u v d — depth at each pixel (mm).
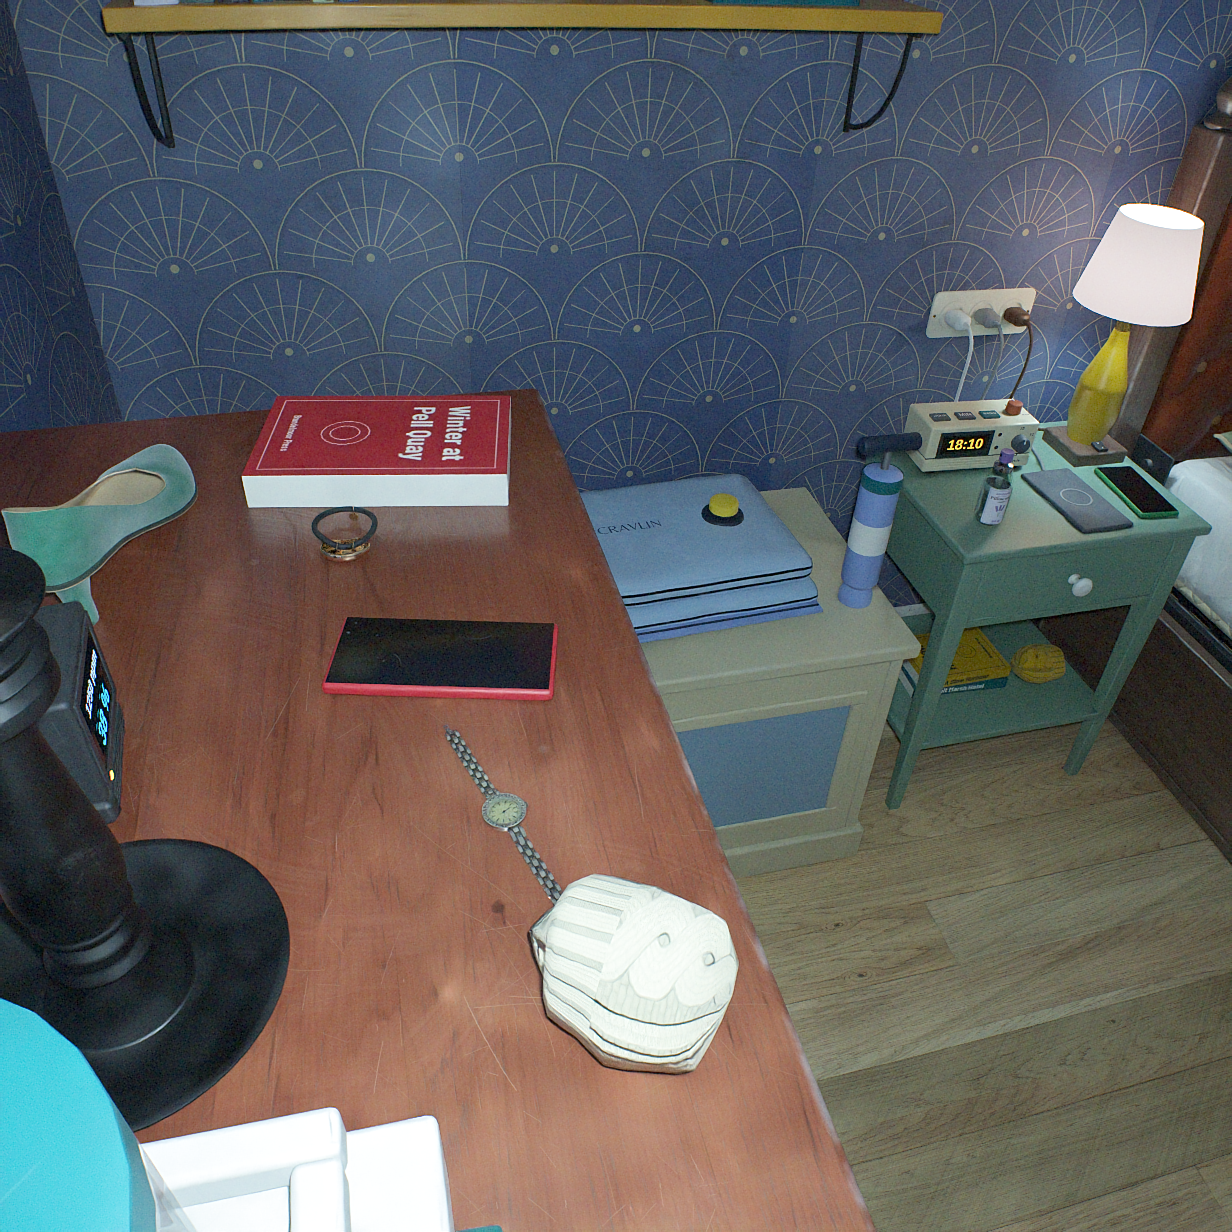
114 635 669
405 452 817
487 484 800
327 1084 438
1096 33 1445
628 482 1740
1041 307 1724
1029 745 2006
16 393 1024
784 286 1581
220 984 471
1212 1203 1318
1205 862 1786
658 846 550
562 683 651
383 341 1476
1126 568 1597
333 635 679
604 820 563
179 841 525
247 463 794
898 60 1403
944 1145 1375
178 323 1385
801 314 1619
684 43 1322
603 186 1415
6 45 1092
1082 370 1832
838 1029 1510
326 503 800
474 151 1343
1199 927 1675
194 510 792
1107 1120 1408
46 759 372
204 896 508
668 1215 401
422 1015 466
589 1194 406
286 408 869
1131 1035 1514
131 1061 439
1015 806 1877
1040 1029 1519
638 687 651
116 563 732
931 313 1672
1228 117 1489
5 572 339
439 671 640
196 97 1219
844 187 1502
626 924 430
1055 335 1768
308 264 1380
